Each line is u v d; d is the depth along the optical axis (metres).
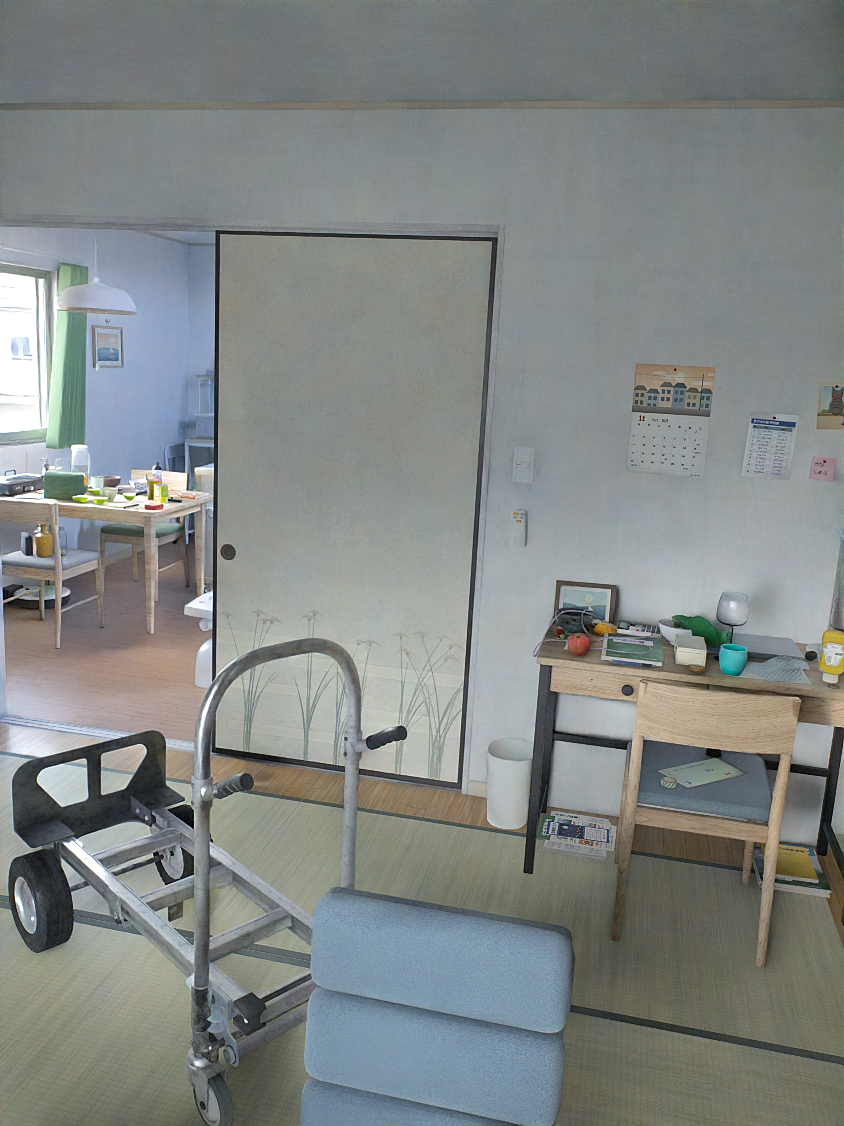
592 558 3.249
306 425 3.417
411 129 3.120
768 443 3.053
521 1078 1.581
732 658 2.726
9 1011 2.253
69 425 6.165
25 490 5.392
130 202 3.382
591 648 2.913
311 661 3.585
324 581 3.514
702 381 3.063
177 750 3.761
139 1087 2.044
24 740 3.776
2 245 5.340
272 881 2.866
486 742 3.461
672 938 2.686
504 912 2.769
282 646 1.906
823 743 3.191
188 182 3.321
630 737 3.337
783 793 2.499
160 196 3.353
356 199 3.202
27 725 3.919
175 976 2.410
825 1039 2.307
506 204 3.097
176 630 5.349
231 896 2.776
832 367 2.970
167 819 2.650
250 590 3.588
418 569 3.424
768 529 3.103
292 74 2.864
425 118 3.104
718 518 3.132
